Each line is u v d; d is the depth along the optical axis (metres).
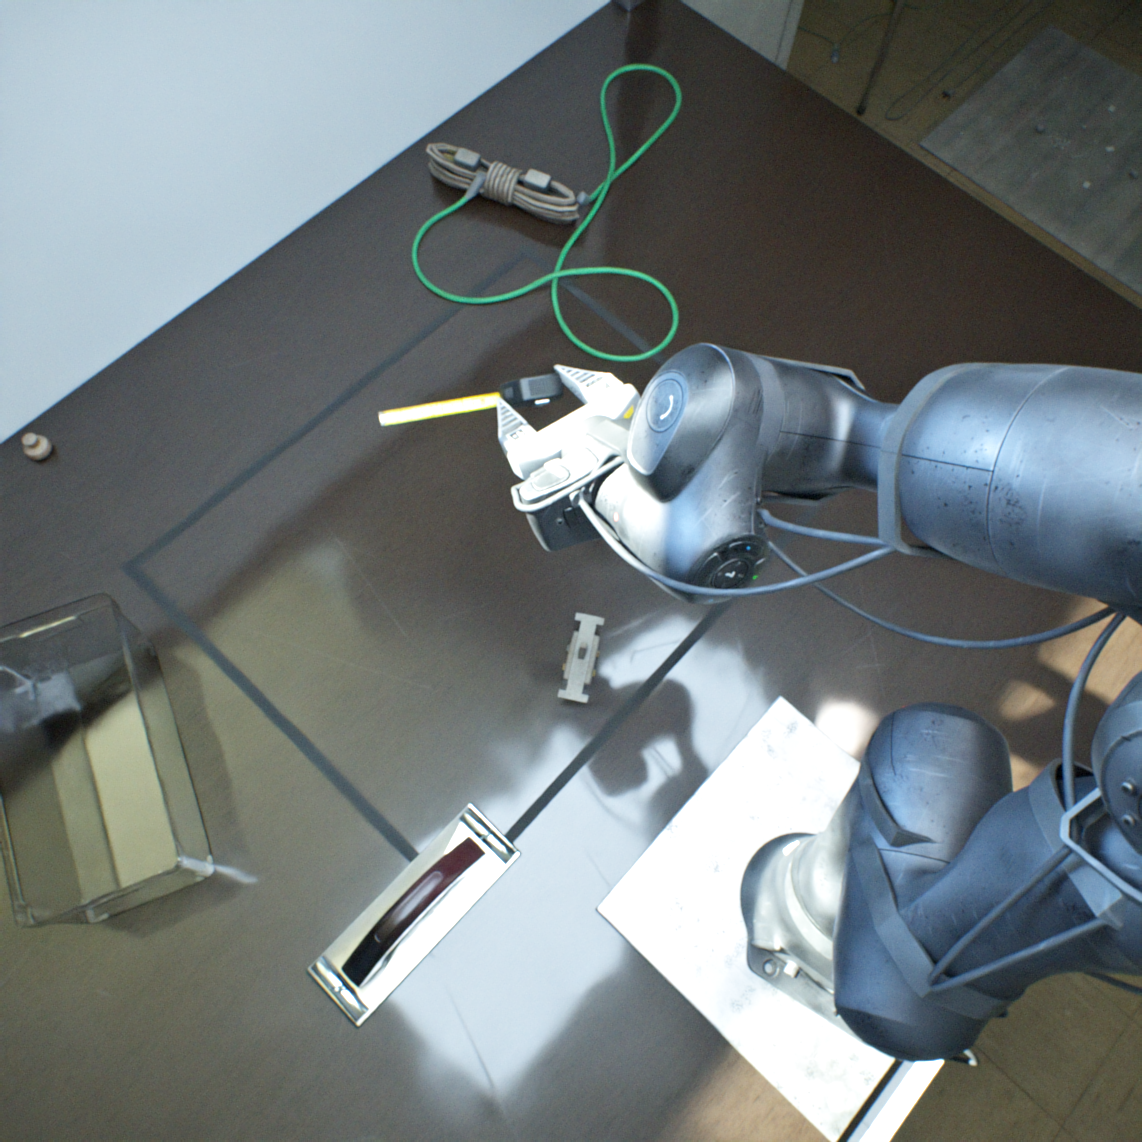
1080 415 0.423
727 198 1.368
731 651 1.116
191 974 0.964
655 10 1.502
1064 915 0.516
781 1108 0.943
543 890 1.008
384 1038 0.951
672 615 1.129
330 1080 0.935
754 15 2.120
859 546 1.174
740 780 1.048
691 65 1.461
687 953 0.980
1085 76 2.496
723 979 0.973
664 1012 0.970
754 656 1.115
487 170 1.367
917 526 0.503
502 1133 0.925
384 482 1.177
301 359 1.237
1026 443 0.435
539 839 1.027
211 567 1.126
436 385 1.232
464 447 1.201
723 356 0.638
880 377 1.266
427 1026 0.956
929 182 1.395
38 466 1.164
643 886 1.002
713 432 0.632
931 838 0.651
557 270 1.299
